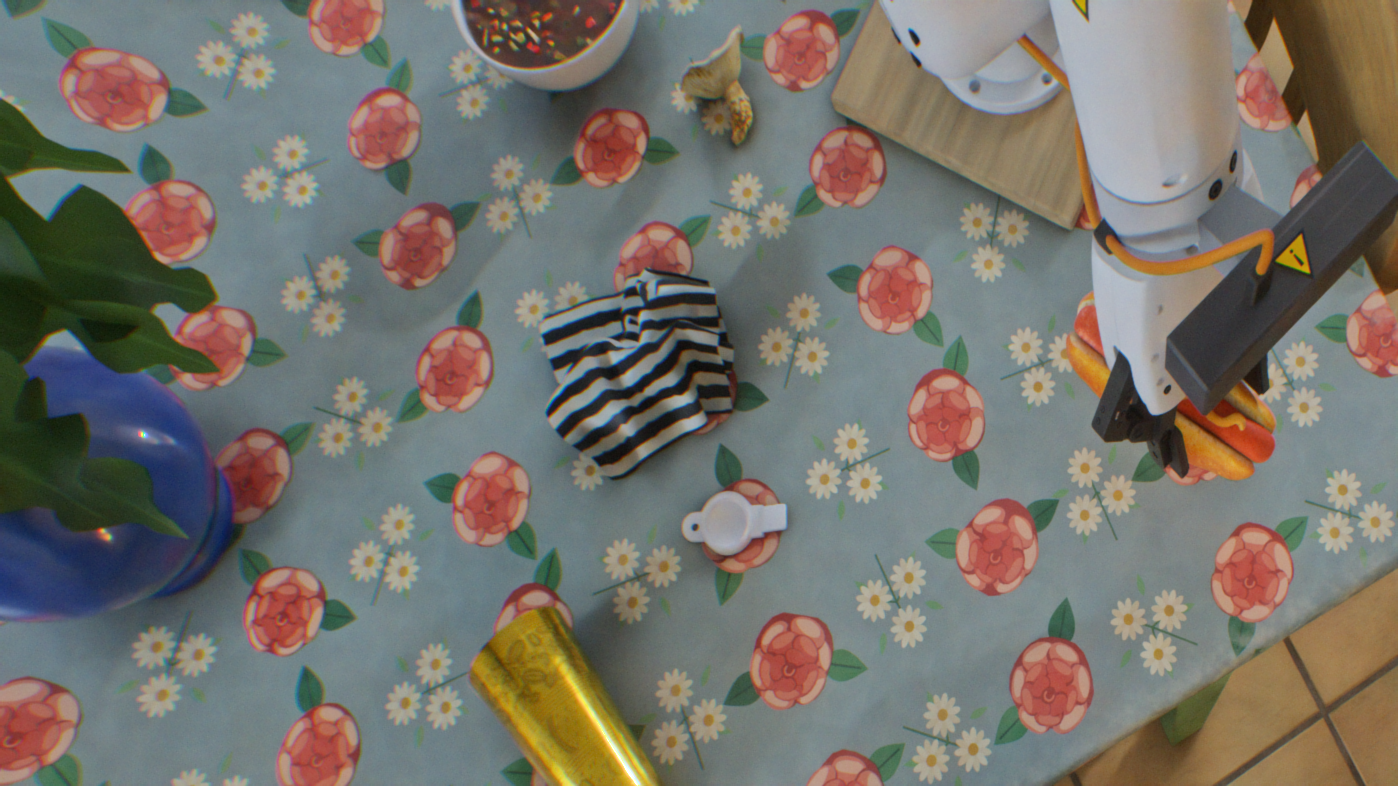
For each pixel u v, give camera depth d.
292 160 0.841
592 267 0.820
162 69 0.855
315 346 0.812
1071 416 0.793
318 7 0.866
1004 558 0.773
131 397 0.707
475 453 0.794
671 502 0.784
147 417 0.706
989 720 0.751
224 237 0.829
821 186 0.830
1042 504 0.780
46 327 0.625
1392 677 1.521
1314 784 1.494
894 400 0.797
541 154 0.839
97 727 0.760
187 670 0.766
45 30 0.859
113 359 0.642
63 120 0.846
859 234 0.822
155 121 0.847
